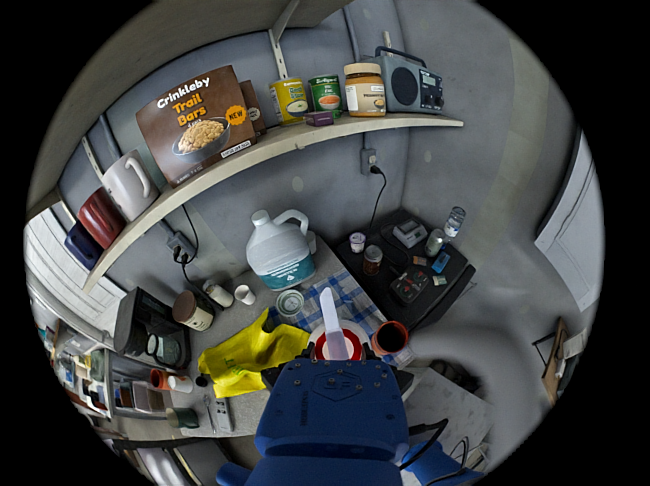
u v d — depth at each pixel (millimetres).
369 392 78
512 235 311
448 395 214
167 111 104
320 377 102
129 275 357
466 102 254
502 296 393
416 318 451
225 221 480
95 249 123
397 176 728
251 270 652
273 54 221
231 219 487
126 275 347
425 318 445
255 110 234
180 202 163
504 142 212
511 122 145
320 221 681
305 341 418
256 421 259
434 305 472
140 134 188
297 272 517
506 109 133
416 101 288
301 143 196
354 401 70
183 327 462
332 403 70
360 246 650
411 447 135
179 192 155
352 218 766
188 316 398
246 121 175
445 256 525
